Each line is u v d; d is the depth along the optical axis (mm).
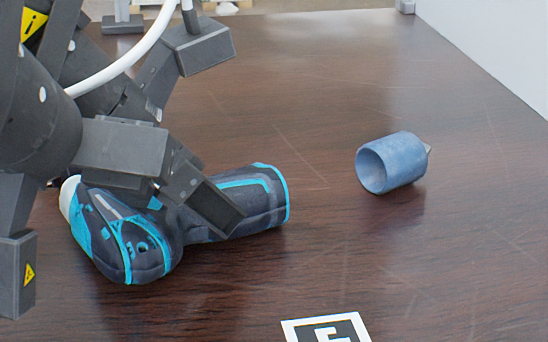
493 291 535
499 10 937
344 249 592
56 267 555
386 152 662
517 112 852
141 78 553
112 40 1087
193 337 486
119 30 1114
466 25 1037
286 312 514
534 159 739
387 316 510
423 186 690
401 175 663
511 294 531
